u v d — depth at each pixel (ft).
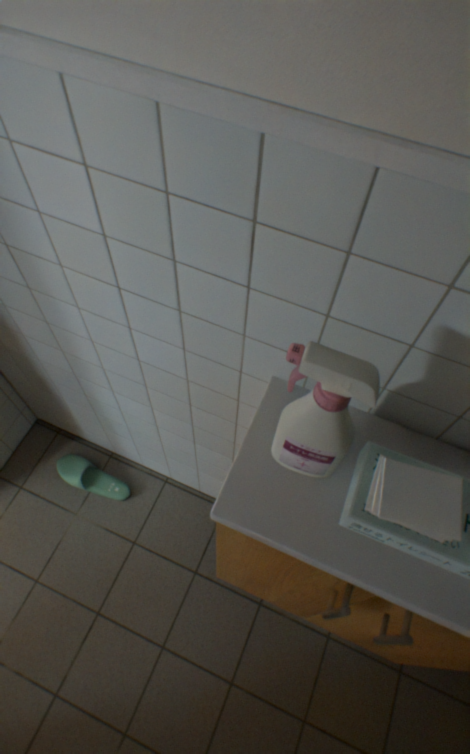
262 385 2.404
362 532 1.882
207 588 4.264
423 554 1.804
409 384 1.894
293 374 1.526
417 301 1.525
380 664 4.012
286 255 1.599
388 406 2.084
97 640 4.026
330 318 1.770
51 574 4.275
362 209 1.338
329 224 1.422
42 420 5.043
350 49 1.026
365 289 1.576
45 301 2.661
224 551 2.821
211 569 4.347
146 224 1.769
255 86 1.177
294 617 4.171
